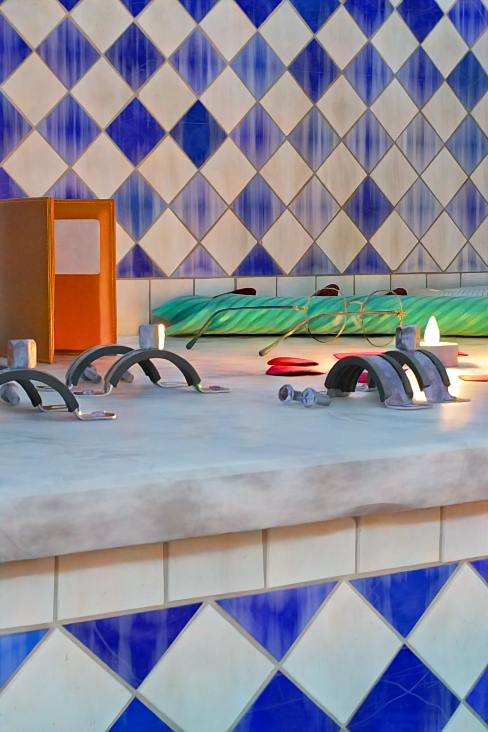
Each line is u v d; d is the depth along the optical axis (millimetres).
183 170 1488
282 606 657
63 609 599
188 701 634
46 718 598
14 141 1388
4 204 1160
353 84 1595
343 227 1601
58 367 1091
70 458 637
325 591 670
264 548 651
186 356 1188
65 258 1182
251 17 1519
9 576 585
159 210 1477
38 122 1401
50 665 597
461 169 1685
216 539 636
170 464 619
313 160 1574
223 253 1521
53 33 1402
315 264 1584
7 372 758
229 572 641
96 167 1436
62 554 583
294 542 658
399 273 1648
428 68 1649
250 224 1536
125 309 1463
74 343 1188
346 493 653
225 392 908
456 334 1403
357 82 1598
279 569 655
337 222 1596
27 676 592
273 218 1551
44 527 574
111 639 612
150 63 1460
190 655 633
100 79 1431
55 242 1182
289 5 1544
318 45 1567
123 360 891
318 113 1573
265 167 1541
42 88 1399
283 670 662
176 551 626
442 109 1664
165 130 1475
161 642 625
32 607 591
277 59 1540
